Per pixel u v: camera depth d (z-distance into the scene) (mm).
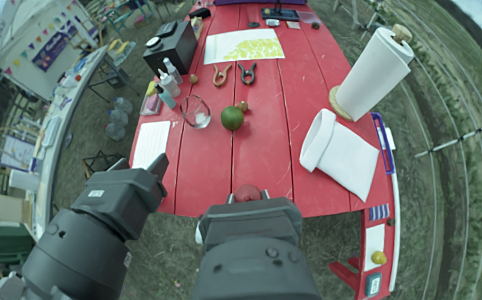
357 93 347
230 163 428
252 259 69
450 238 589
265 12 682
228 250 81
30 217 358
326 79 509
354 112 405
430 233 735
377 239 542
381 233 549
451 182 800
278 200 161
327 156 358
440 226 684
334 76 513
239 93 504
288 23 644
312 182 395
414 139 1115
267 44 590
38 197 419
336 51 568
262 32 629
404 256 754
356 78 324
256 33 627
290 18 648
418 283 578
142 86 1568
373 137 422
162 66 493
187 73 548
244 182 409
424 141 1020
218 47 603
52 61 1432
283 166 416
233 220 138
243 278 58
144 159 447
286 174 408
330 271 848
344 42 1654
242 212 148
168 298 827
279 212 141
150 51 432
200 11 691
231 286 54
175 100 517
